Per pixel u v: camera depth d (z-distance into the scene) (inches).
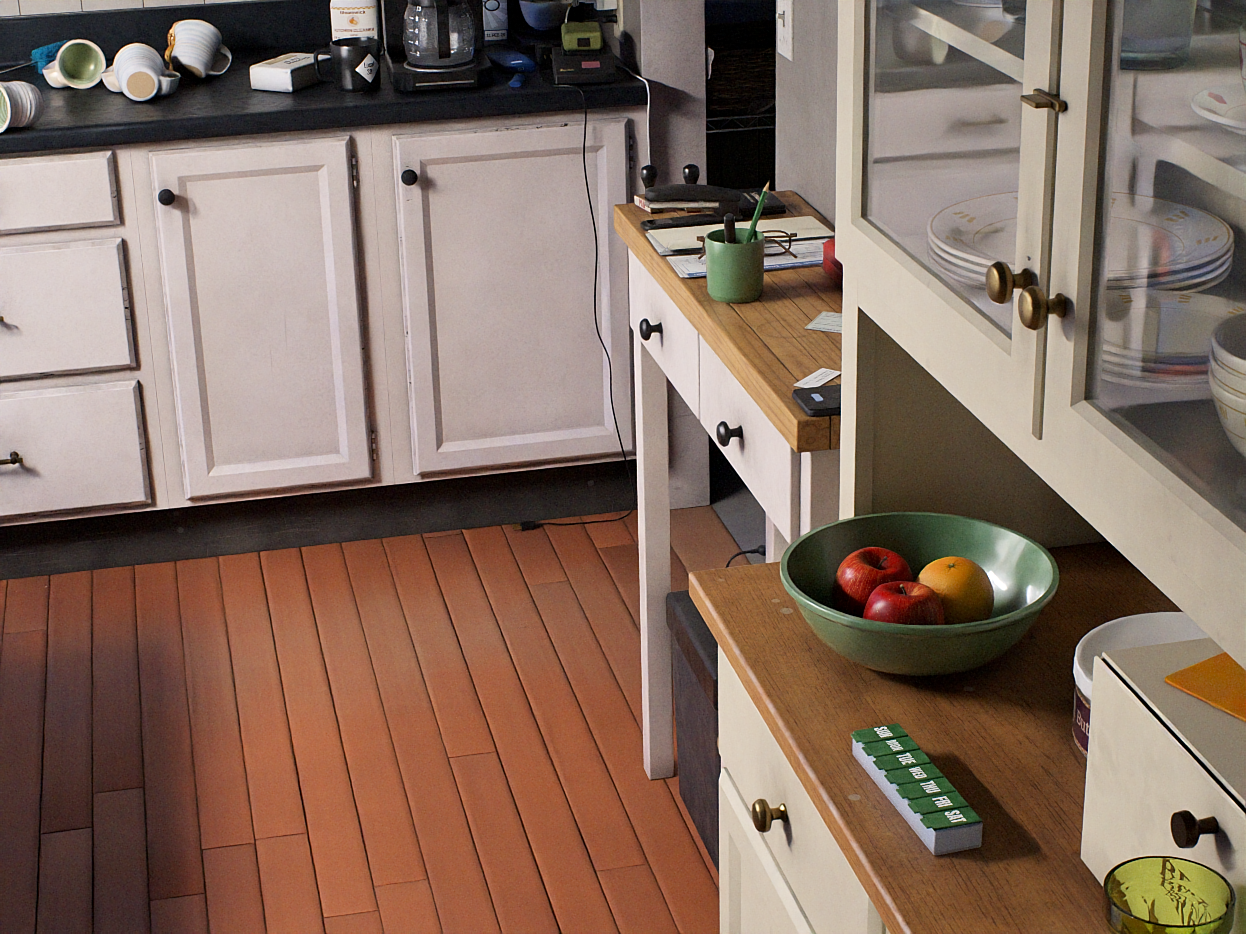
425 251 164.87
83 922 126.26
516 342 169.47
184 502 168.77
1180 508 54.57
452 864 131.16
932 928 63.66
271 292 163.73
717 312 108.38
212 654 157.70
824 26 120.59
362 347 166.69
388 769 141.83
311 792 139.37
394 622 161.85
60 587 168.91
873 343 81.83
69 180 157.01
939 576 79.04
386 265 165.37
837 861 72.14
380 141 161.77
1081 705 72.29
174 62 167.60
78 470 165.13
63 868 131.67
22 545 169.64
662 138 168.25
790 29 126.29
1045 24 59.55
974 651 75.80
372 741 145.31
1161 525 55.75
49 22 175.52
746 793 83.65
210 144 159.09
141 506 168.12
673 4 164.57
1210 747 58.10
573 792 138.62
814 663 79.32
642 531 133.47
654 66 166.02
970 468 85.93
